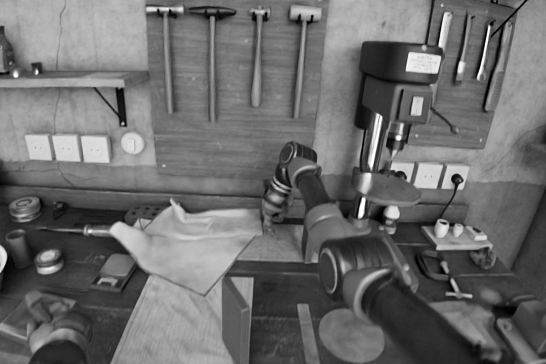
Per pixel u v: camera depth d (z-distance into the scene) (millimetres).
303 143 970
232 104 923
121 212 1038
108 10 835
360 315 425
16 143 988
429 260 880
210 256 847
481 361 255
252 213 1056
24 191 1031
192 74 890
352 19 847
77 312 435
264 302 716
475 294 750
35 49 872
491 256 855
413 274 775
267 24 838
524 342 586
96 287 713
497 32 832
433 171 989
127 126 968
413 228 1040
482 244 928
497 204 1077
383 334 641
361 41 870
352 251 479
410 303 361
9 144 989
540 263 1045
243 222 1013
